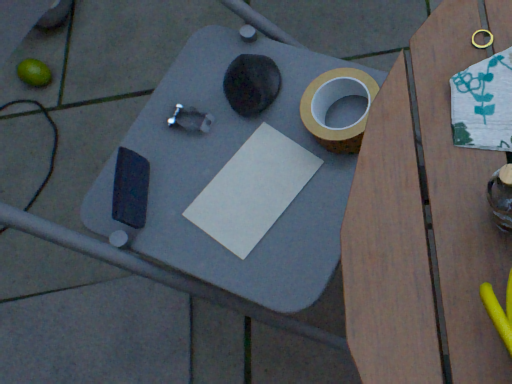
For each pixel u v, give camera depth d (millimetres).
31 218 699
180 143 850
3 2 696
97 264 1258
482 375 462
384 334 478
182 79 891
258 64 851
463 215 513
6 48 716
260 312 922
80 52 1470
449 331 476
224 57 902
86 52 1469
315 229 790
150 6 1514
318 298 758
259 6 1498
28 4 723
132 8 1515
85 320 1203
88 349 1181
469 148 537
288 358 1165
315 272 768
